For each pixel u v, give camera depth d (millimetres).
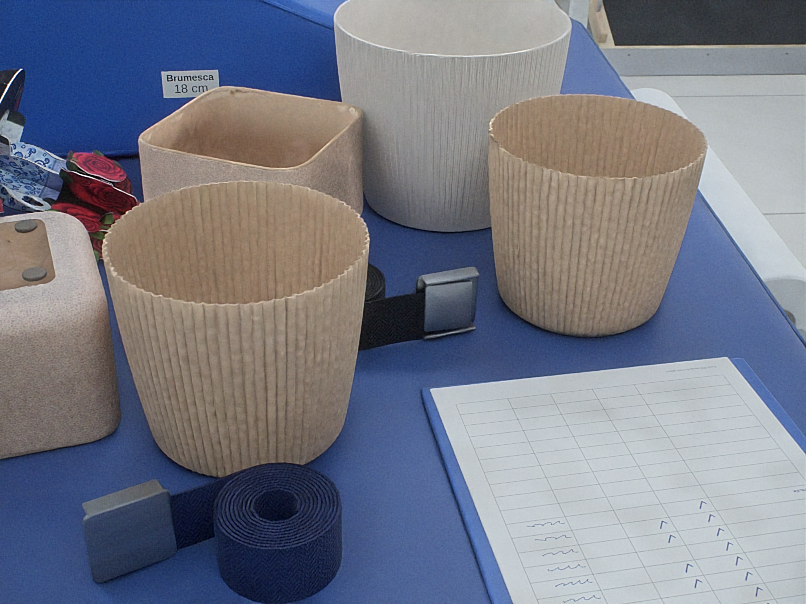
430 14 997
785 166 2277
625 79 2691
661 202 731
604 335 801
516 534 618
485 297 846
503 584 587
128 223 660
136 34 980
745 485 657
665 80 2691
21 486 652
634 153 844
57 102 1001
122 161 1039
